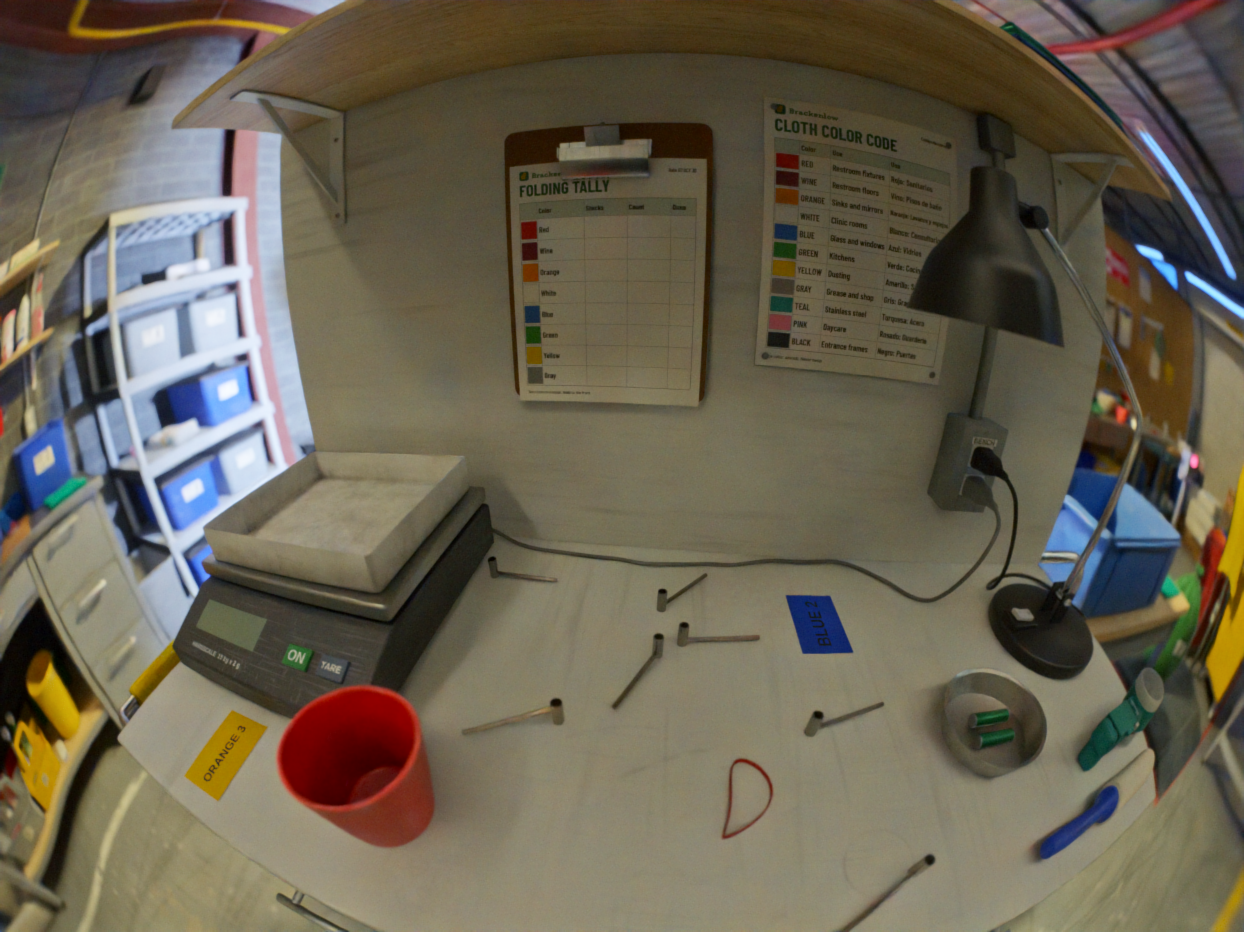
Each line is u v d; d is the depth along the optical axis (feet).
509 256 1.568
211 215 4.746
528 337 1.700
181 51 2.073
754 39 0.974
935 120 1.063
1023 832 0.666
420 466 1.883
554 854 0.881
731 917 0.716
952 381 1.513
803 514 1.883
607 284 1.567
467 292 1.680
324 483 1.941
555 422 1.875
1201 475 2.514
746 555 2.012
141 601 3.655
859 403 1.633
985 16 2.700
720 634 1.571
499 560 1.995
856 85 1.084
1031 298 0.721
